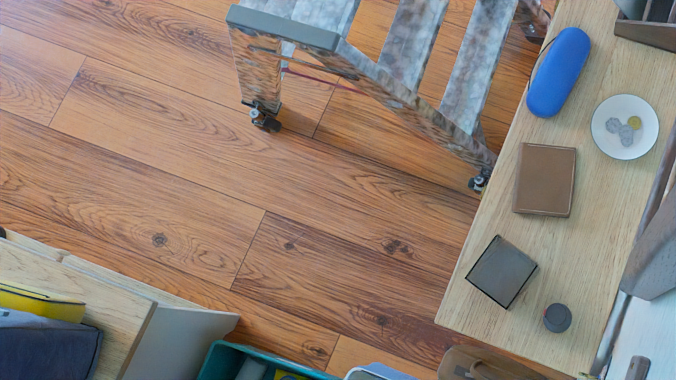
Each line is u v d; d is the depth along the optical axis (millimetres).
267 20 1349
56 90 2131
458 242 2020
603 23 1316
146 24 2181
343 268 2004
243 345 1895
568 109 1277
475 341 1956
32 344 1299
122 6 2195
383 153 2082
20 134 2099
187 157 2081
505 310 1194
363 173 2068
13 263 1553
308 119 2107
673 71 1294
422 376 1935
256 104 2011
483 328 1187
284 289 1991
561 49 1262
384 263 2007
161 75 2141
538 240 1222
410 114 1627
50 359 1343
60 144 2091
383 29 2174
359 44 2163
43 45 2165
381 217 2038
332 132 2098
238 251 2016
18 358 1276
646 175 1248
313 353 1950
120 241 2024
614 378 965
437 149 2085
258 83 1777
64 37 2171
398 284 1993
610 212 1233
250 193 2055
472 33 1859
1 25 2181
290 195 2054
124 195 2055
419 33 1601
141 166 2075
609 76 1292
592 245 1219
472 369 1651
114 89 2131
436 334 1961
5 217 2041
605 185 1244
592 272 1209
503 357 1844
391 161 2077
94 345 1475
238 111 2114
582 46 1268
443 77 2137
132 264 2008
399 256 2011
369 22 2180
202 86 2133
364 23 2179
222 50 2160
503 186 1244
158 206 2047
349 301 1982
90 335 1459
